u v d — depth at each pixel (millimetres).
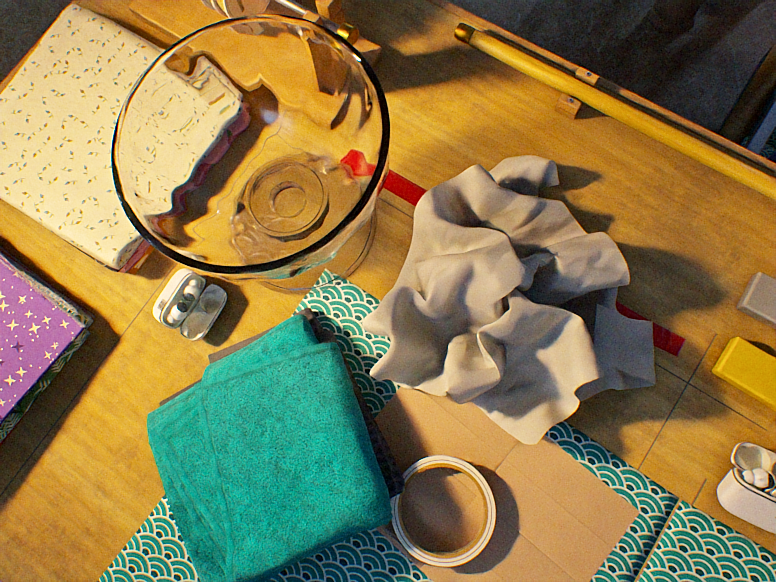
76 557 565
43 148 650
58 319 596
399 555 536
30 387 577
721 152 574
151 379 601
